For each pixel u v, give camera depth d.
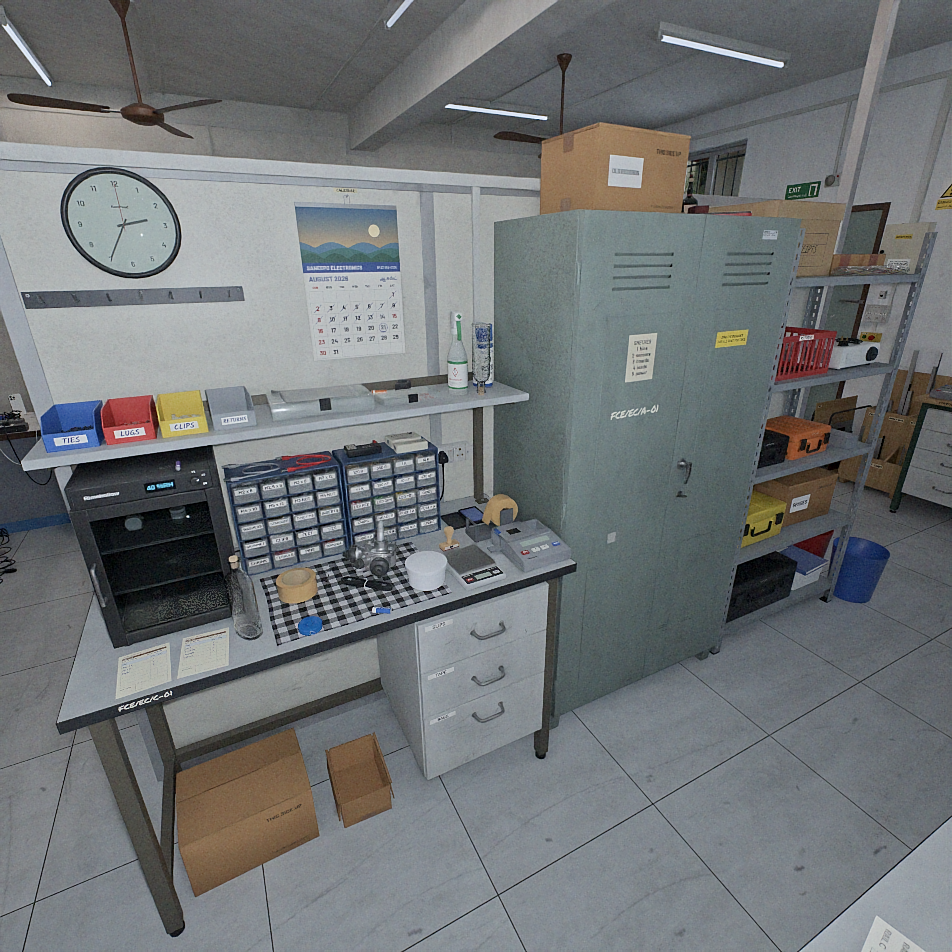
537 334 1.631
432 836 1.677
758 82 4.279
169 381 1.479
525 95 4.535
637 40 3.439
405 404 1.537
